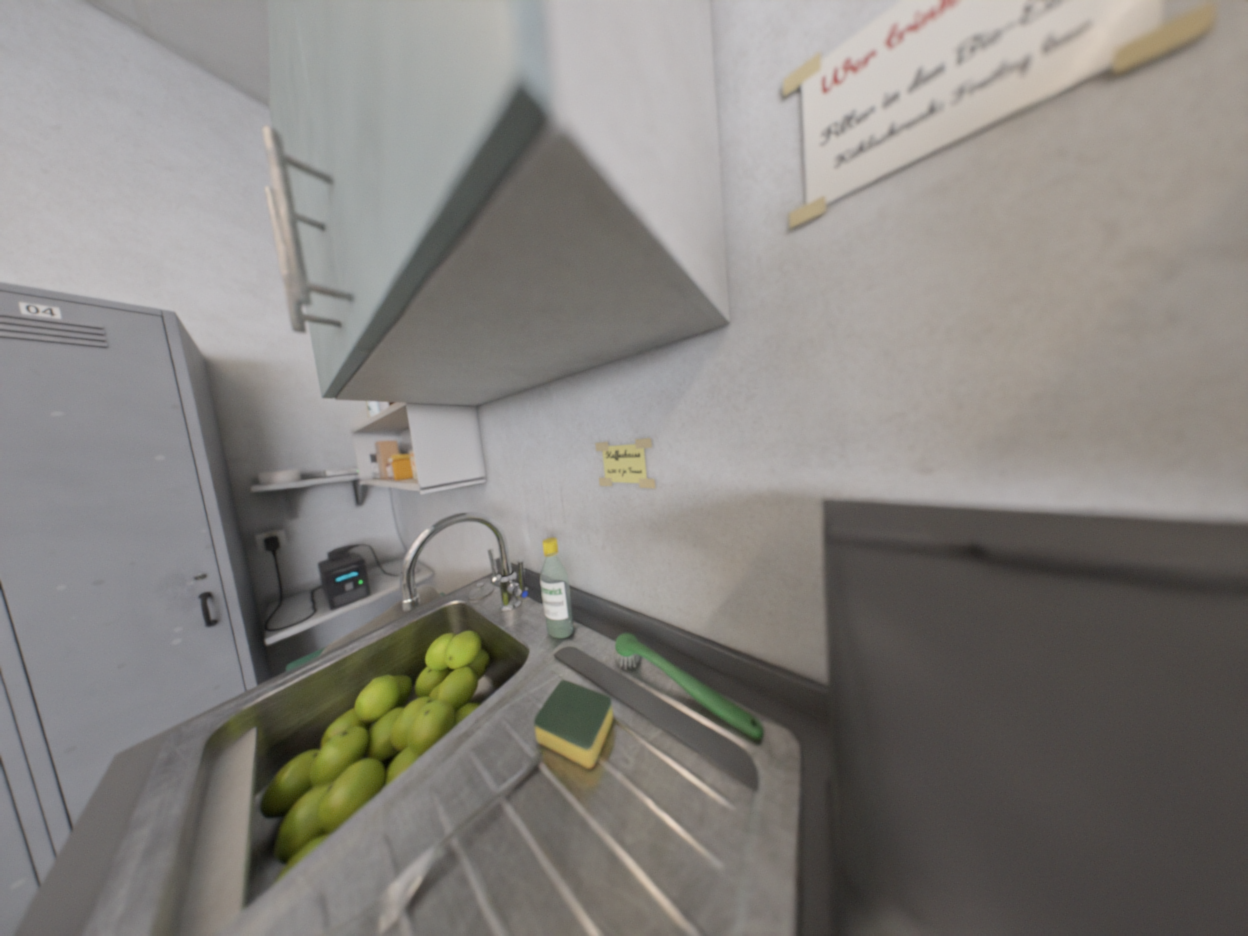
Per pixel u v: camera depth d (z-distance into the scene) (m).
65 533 0.637
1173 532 0.130
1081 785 0.053
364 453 1.248
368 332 0.298
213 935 0.226
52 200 0.847
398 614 0.912
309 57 0.289
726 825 0.264
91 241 0.891
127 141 0.945
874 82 0.263
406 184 0.178
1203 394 0.190
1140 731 0.061
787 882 0.224
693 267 0.252
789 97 0.305
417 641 0.639
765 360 0.351
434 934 0.220
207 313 1.060
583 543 0.615
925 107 0.246
